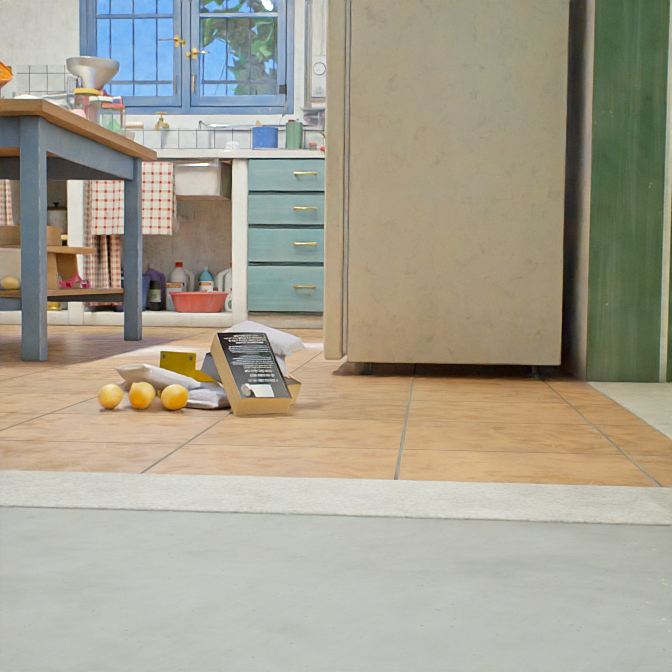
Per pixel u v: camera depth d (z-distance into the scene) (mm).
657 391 2485
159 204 5346
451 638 774
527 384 2661
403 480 1355
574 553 1019
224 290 6025
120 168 4091
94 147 3774
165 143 6004
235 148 5426
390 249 2831
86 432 1773
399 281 2833
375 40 2807
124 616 817
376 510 1178
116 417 1964
